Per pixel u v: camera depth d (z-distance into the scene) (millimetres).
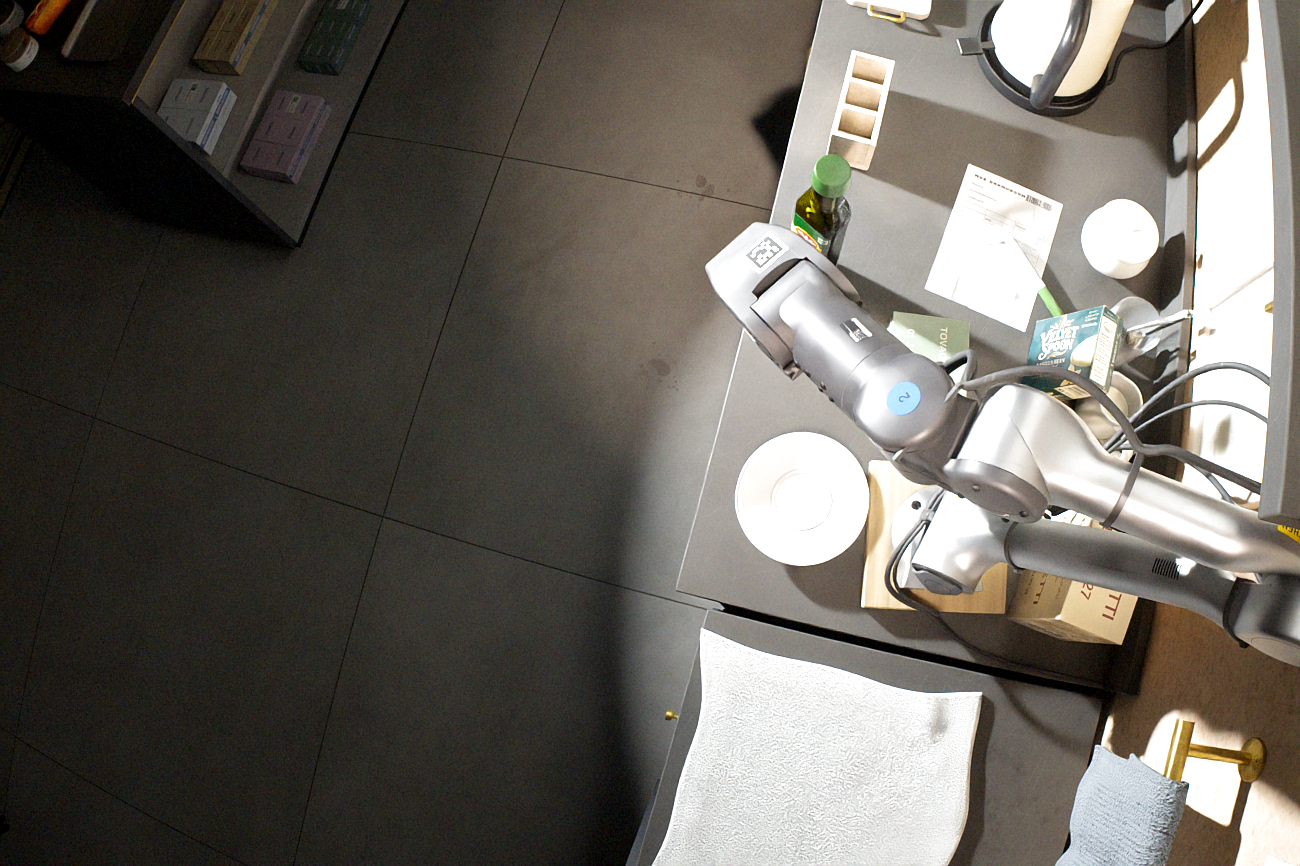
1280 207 405
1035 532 664
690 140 2005
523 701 1744
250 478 1900
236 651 1809
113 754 1770
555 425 1873
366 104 2106
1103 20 823
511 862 1666
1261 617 442
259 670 1796
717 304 1907
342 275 1997
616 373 1889
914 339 884
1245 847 508
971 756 824
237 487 1897
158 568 1867
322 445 1904
